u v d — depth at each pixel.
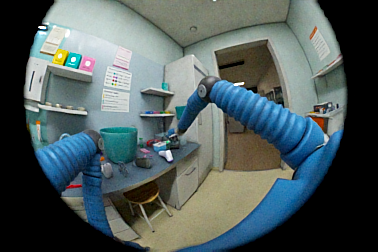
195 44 1.890
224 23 1.294
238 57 2.406
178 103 1.172
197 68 1.220
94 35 0.521
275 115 0.138
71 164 0.056
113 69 0.745
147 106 1.075
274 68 2.133
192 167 0.786
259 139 2.247
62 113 0.279
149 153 0.673
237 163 1.349
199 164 0.918
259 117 0.167
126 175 0.302
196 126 0.992
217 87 0.276
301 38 0.521
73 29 0.283
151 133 1.052
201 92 0.323
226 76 3.983
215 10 1.042
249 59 2.440
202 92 0.318
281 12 0.594
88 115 0.496
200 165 0.936
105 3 0.497
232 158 1.598
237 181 0.847
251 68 3.047
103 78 0.654
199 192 0.781
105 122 0.624
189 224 0.276
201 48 1.788
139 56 1.039
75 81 0.409
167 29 1.467
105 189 0.159
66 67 0.249
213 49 1.616
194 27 1.431
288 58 0.820
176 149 0.797
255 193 0.484
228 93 0.241
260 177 0.731
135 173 0.360
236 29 1.383
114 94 0.743
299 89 0.700
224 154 1.347
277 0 0.425
